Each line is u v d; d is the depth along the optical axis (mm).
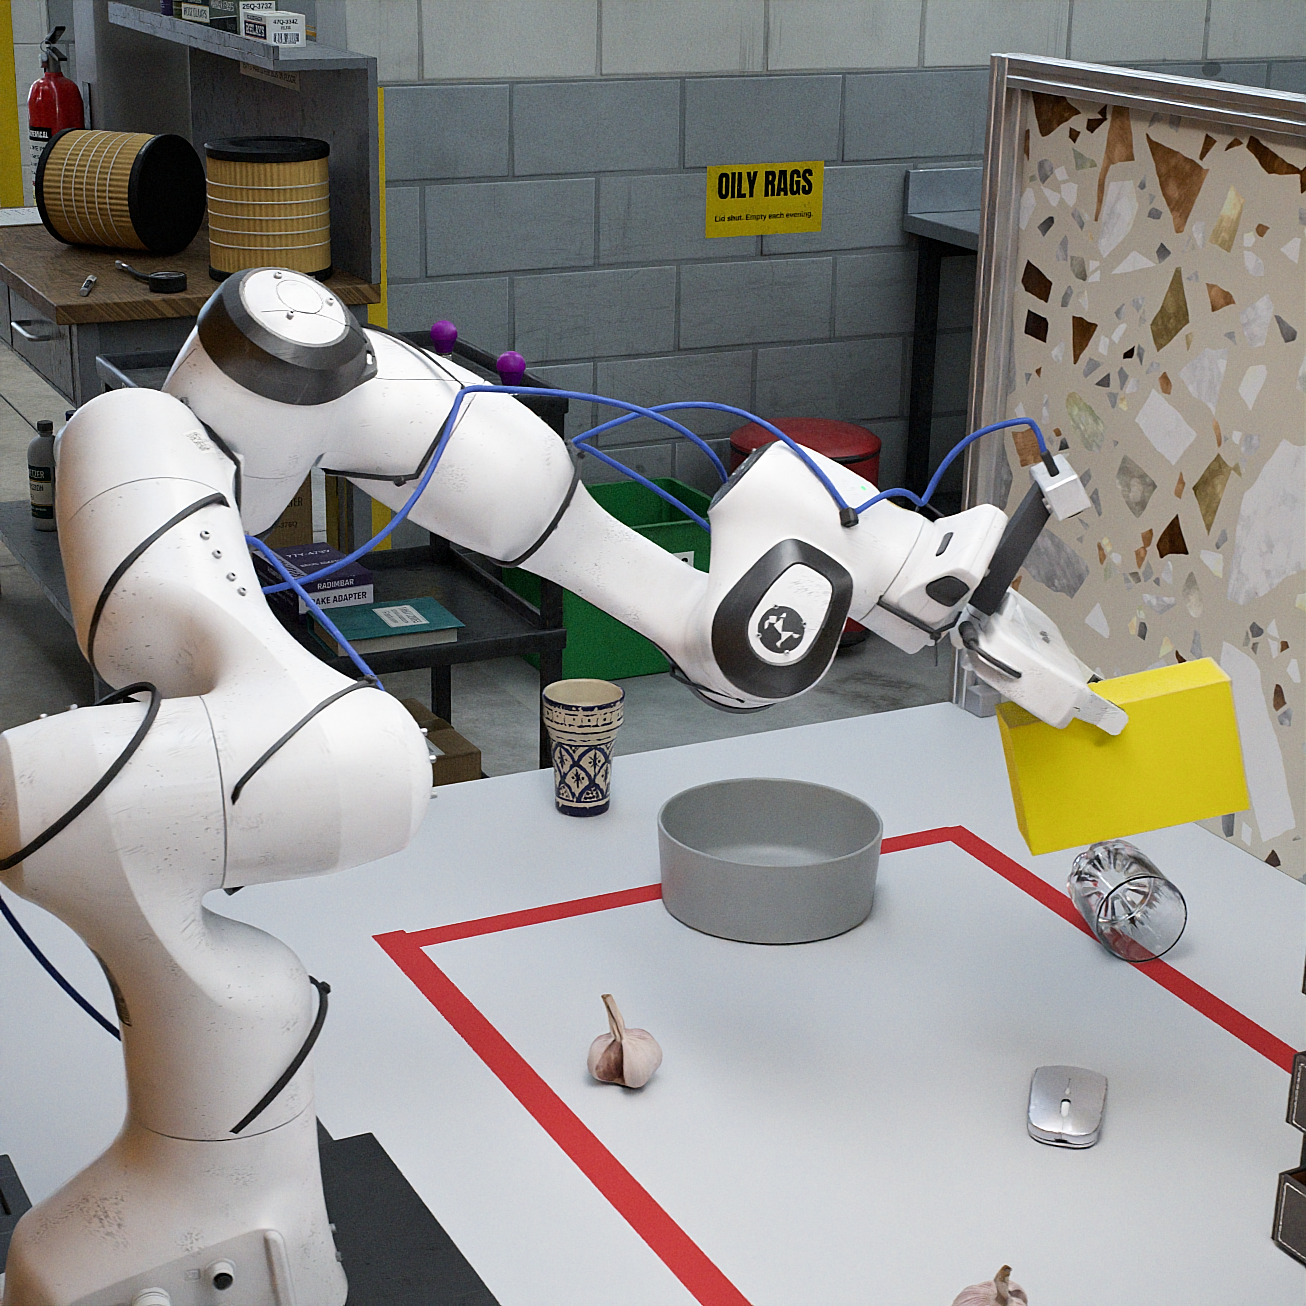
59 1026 1866
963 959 2009
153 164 4658
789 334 5469
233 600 1366
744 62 5207
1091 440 2367
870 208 5462
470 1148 1704
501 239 5078
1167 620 2297
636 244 5226
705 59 5163
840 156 5387
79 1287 1343
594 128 5096
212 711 1311
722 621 1620
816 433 5225
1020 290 2441
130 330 4384
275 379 1480
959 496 5730
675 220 5250
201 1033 1327
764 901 2009
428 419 1585
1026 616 1728
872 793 2355
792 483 1633
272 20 4505
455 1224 1611
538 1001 1921
